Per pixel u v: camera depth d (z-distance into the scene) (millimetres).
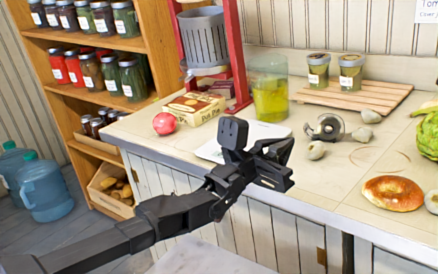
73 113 2230
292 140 727
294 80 1416
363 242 811
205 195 618
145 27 1352
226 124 617
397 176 802
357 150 958
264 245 1034
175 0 1265
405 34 1173
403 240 699
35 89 2733
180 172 1136
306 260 950
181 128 1195
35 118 2772
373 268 834
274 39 1466
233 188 623
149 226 549
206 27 1169
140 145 1137
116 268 1992
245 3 1477
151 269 925
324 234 873
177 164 1057
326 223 799
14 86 2634
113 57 1727
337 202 799
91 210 2448
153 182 1265
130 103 1709
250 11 1479
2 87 2585
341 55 1204
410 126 1024
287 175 628
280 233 968
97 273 1983
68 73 2038
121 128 1251
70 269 482
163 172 1198
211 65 1221
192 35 1185
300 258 961
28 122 2748
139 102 1706
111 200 2225
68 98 2191
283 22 1409
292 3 1355
